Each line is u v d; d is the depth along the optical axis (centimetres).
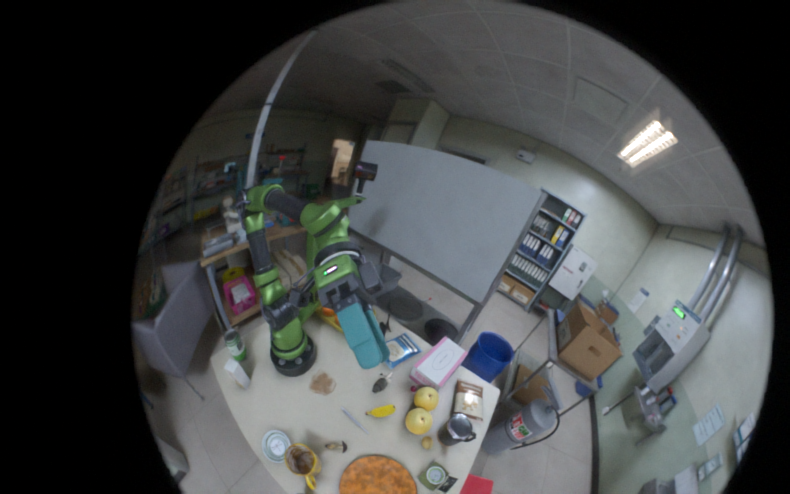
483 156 271.1
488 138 249.7
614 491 81.5
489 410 69.8
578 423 173.1
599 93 46.9
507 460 121.1
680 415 66.6
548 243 297.8
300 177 374.6
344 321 19.3
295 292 21.9
